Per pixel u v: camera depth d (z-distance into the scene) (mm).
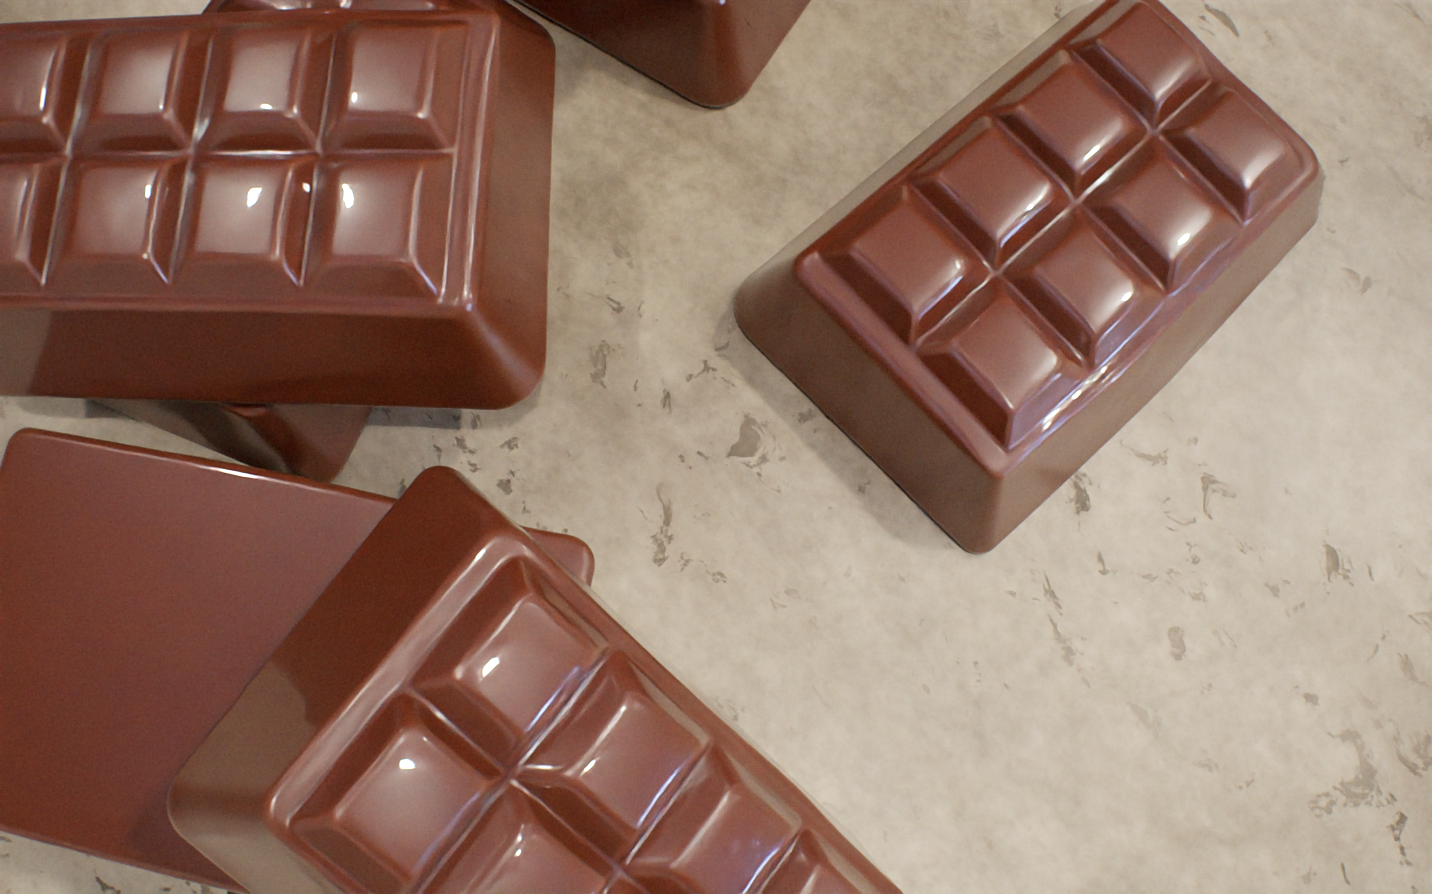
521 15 414
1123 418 401
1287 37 443
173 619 343
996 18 442
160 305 320
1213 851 381
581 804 288
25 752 335
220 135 324
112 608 344
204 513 350
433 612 283
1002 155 375
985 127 379
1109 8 397
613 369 413
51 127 323
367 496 352
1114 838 382
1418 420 412
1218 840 382
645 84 435
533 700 283
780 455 407
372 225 315
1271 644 395
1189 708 391
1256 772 387
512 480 405
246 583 346
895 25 441
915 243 369
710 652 394
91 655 341
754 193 426
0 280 317
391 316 321
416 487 320
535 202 358
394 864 264
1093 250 369
